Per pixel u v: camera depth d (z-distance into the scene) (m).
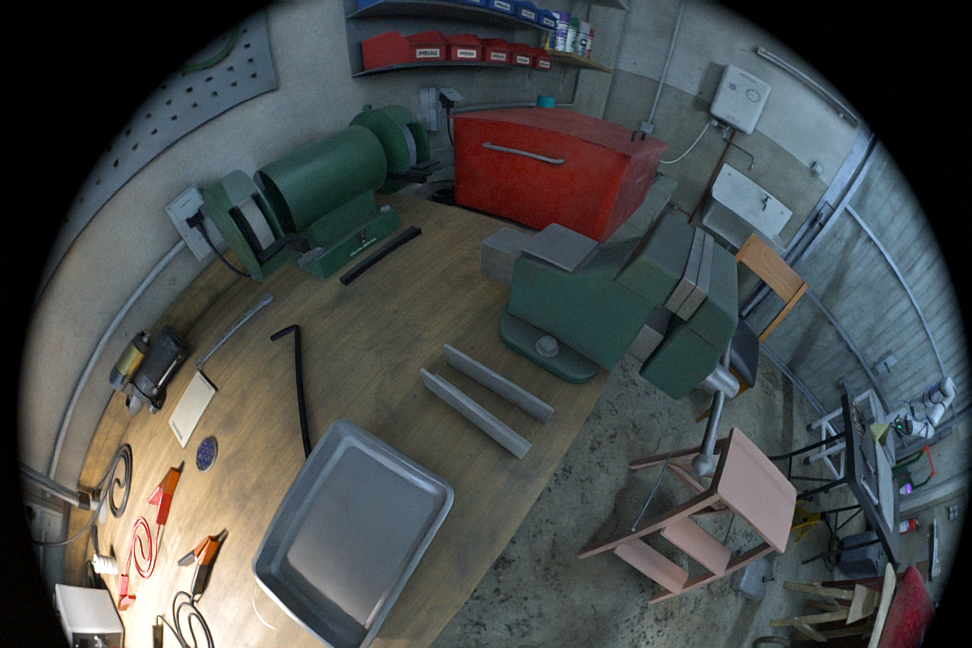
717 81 0.390
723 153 0.779
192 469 0.238
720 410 0.227
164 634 0.135
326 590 0.203
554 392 0.300
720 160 0.825
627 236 0.512
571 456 1.216
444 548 0.237
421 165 0.319
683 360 0.220
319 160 0.221
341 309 0.336
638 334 0.250
